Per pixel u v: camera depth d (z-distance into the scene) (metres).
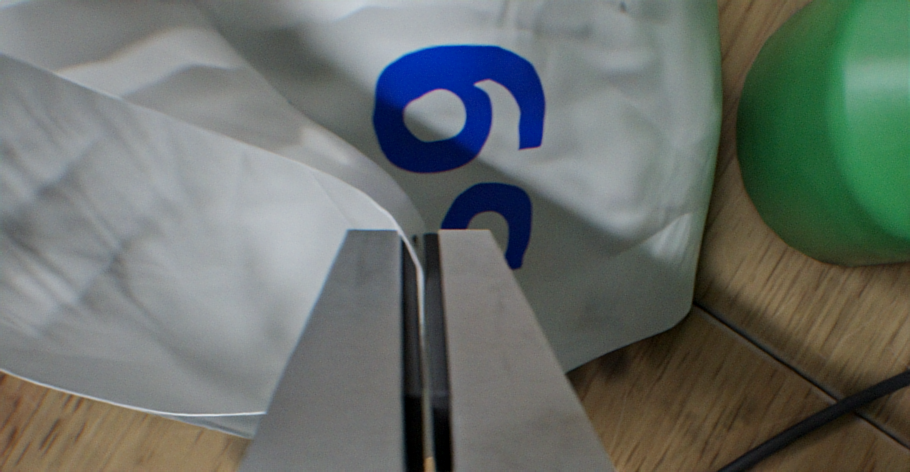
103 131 0.165
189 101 0.102
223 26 0.143
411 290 0.102
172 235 0.173
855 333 0.287
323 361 0.089
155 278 0.169
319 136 0.110
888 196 0.212
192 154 0.172
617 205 0.217
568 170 0.201
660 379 0.274
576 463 0.081
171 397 0.151
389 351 0.092
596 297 0.232
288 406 0.084
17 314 0.145
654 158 0.214
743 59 0.264
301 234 0.185
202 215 0.176
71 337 0.148
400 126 0.172
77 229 0.162
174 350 0.162
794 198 0.243
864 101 0.205
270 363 0.178
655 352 0.273
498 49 0.169
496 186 0.193
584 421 0.086
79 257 0.160
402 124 0.172
